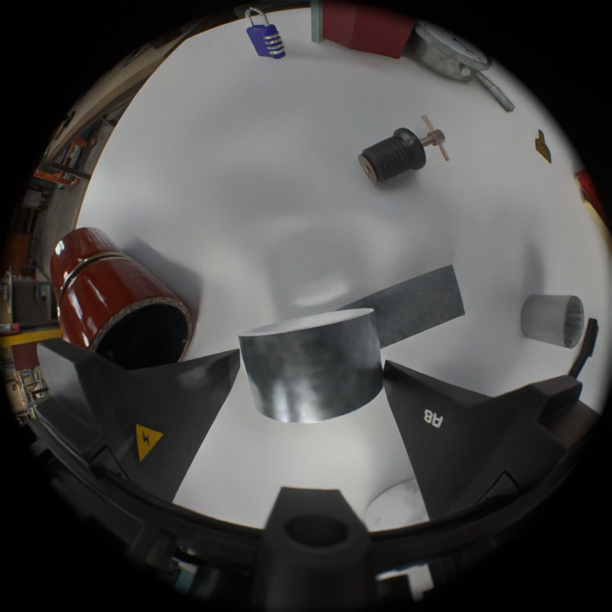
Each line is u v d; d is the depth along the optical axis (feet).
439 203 0.391
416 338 0.422
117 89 0.768
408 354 0.427
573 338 0.220
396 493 0.405
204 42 0.469
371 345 0.272
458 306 0.399
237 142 0.465
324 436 0.472
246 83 0.448
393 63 0.355
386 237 0.420
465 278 0.392
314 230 0.446
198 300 0.509
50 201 6.467
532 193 0.323
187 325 0.465
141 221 0.541
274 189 0.456
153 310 0.518
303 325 0.437
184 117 0.497
